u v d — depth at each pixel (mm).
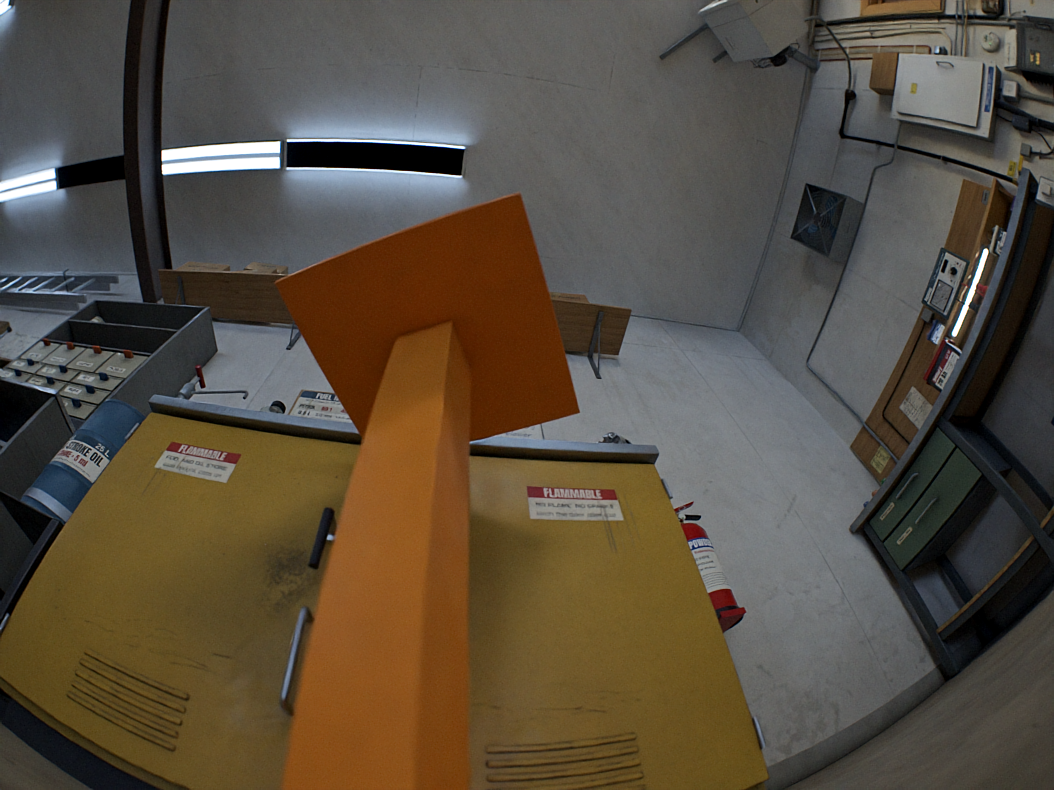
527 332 719
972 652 678
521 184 2693
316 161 2454
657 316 3218
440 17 2092
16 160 2011
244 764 318
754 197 2725
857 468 1790
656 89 2351
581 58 2256
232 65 2098
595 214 2809
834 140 2048
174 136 2288
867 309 1898
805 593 1133
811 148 2292
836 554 1282
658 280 3071
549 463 953
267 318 2277
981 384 983
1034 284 744
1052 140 506
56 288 2095
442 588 323
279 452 851
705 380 2440
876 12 1326
